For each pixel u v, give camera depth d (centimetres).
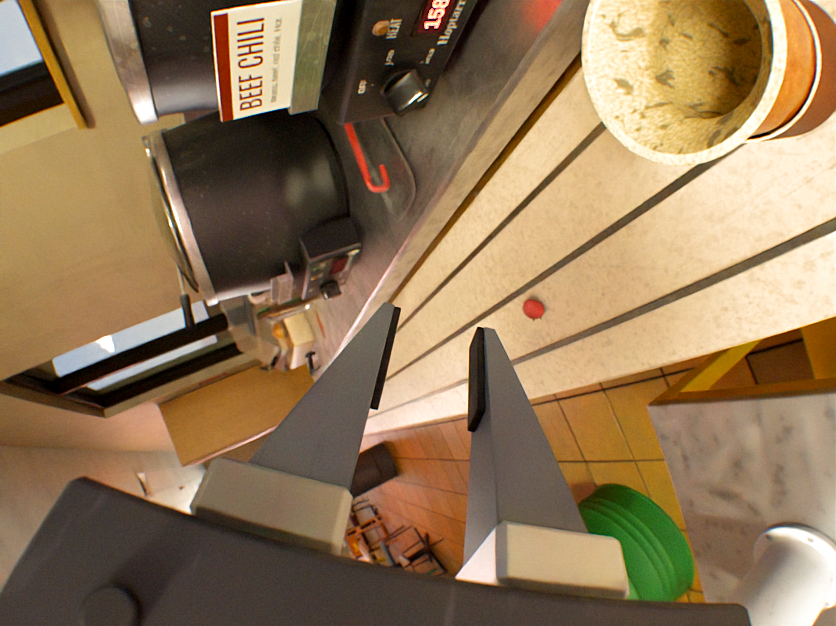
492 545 6.8
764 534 41.3
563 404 187.5
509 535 6.7
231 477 6.6
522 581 6.1
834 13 15.1
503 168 46.0
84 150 83.0
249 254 64.3
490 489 8.1
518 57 30.3
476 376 11.0
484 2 30.5
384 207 61.7
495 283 55.6
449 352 74.9
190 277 65.4
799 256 22.9
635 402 148.4
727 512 46.9
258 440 1115.4
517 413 9.7
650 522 148.2
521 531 6.8
